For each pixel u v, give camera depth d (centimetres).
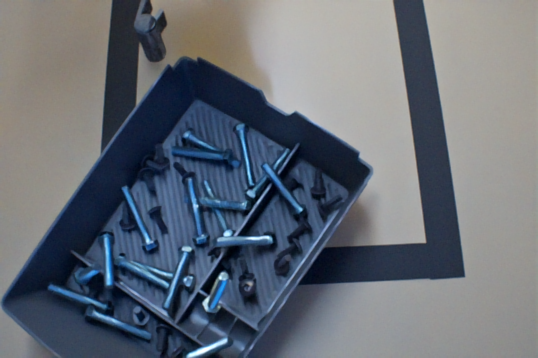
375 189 50.5
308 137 46.7
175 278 46.0
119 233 48.9
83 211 44.9
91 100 53.0
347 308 47.5
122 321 45.3
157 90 46.0
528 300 47.6
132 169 48.9
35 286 43.6
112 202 48.6
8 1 56.4
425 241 49.1
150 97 45.6
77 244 46.6
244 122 51.9
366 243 49.1
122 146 45.5
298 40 54.8
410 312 47.4
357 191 43.8
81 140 51.9
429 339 46.7
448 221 49.6
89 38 55.0
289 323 47.2
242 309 47.0
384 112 52.6
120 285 45.4
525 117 52.5
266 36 54.9
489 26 55.3
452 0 56.2
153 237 48.8
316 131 44.9
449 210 49.9
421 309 47.5
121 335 46.3
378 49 54.5
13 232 49.4
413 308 47.5
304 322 47.2
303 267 43.5
